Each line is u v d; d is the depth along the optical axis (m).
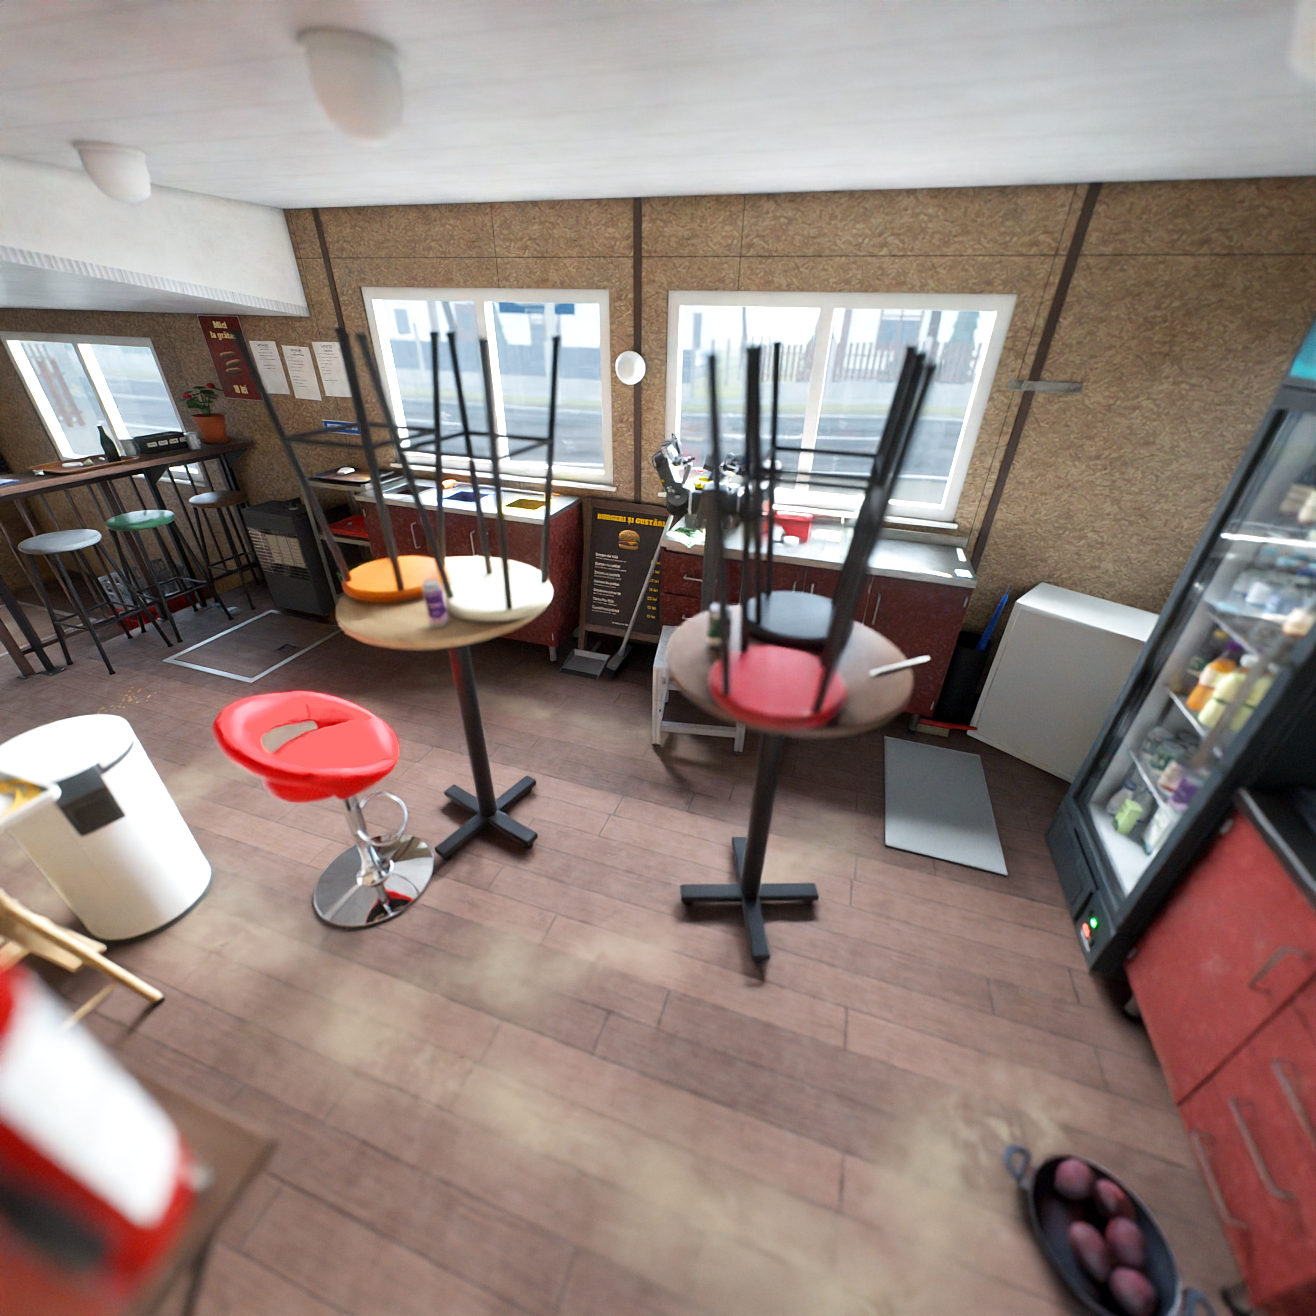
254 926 1.972
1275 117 1.426
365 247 3.057
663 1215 1.360
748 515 1.063
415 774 2.636
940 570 2.532
